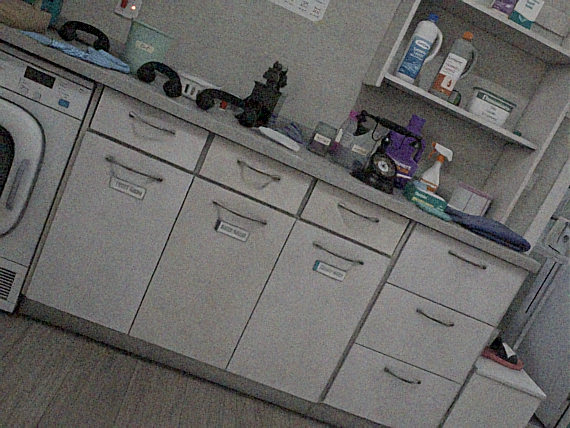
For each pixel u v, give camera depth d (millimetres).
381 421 2092
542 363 3278
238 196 1830
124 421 1679
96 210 1810
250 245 1877
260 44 2310
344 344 1998
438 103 2180
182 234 1851
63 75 1708
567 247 3473
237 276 1903
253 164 1806
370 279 1939
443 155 2274
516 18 2130
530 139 2307
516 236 1983
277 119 2375
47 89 1716
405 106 2418
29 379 1669
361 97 2395
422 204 1968
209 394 1999
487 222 2056
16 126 1699
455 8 2214
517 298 3929
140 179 1794
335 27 2312
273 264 1900
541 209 2568
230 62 2321
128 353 2016
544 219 2582
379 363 2027
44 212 1819
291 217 1861
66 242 1831
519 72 2412
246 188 1825
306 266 1910
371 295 1955
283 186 1831
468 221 1974
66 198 1793
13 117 1692
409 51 2127
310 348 1993
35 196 1803
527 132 2352
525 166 2260
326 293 1941
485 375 2085
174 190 1810
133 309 1909
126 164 1778
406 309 1978
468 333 2020
